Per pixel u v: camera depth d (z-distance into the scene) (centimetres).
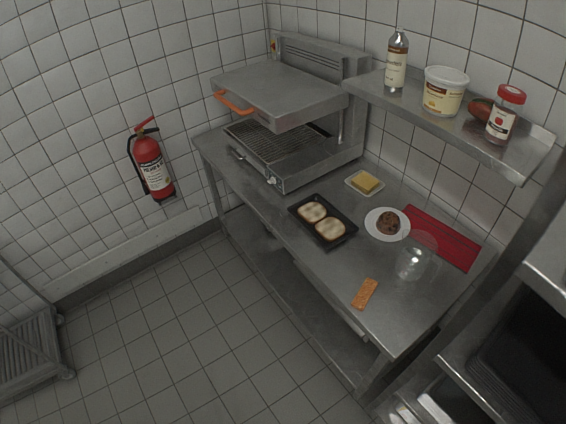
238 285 204.3
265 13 155.9
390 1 92.8
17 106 110.1
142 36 128.4
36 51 102.4
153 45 134.2
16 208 135.1
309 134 145.6
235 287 203.3
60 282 175.6
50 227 154.2
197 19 138.2
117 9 113.7
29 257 154.4
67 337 179.6
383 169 142.2
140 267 213.8
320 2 120.7
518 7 57.8
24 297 164.9
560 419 41.1
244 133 150.8
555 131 66.3
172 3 126.2
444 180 113.2
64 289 180.4
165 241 214.0
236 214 223.1
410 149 121.8
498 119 65.5
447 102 76.5
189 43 144.0
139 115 152.0
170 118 163.8
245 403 150.0
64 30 105.0
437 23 83.0
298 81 124.7
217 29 147.4
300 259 109.7
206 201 215.3
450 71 77.8
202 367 165.6
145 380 160.1
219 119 182.7
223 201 224.6
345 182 133.1
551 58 57.4
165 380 160.3
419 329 86.0
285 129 108.8
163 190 170.0
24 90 108.5
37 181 136.0
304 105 108.0
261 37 164.3
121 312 193.5
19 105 110.5
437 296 92.9
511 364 53.9
